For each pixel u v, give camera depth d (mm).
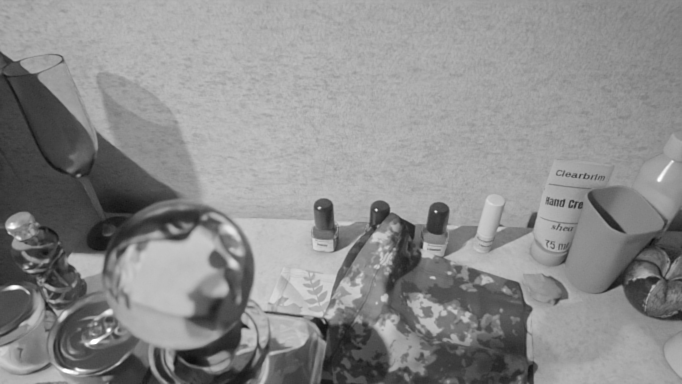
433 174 472
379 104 420
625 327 380
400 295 404
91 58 405
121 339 217
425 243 445
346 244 474
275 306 411
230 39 387
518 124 424
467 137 438
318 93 417
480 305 398
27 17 380
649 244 397
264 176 491
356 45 383
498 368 345
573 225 415
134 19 378
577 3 340
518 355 361
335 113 430
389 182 484
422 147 450
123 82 422
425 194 492
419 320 392
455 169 466
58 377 351
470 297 408
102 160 492
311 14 368
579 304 405
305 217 530
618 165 445
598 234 362
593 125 417
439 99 412
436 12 359
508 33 365
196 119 447
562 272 437
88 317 227
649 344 365
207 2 365
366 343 369
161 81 420
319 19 370
